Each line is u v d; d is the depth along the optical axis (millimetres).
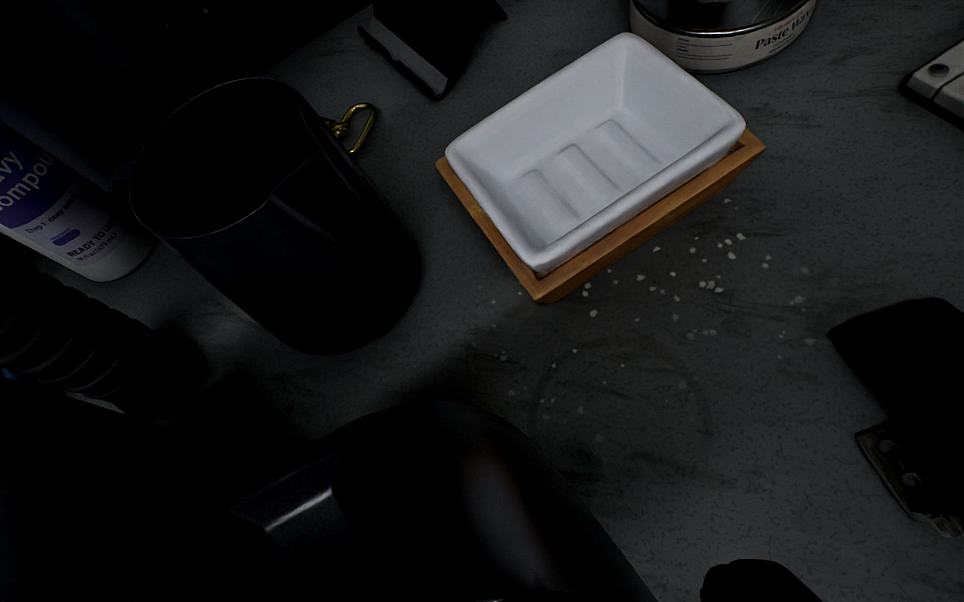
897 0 293
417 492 99
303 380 284
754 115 284
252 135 248
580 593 71
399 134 344
